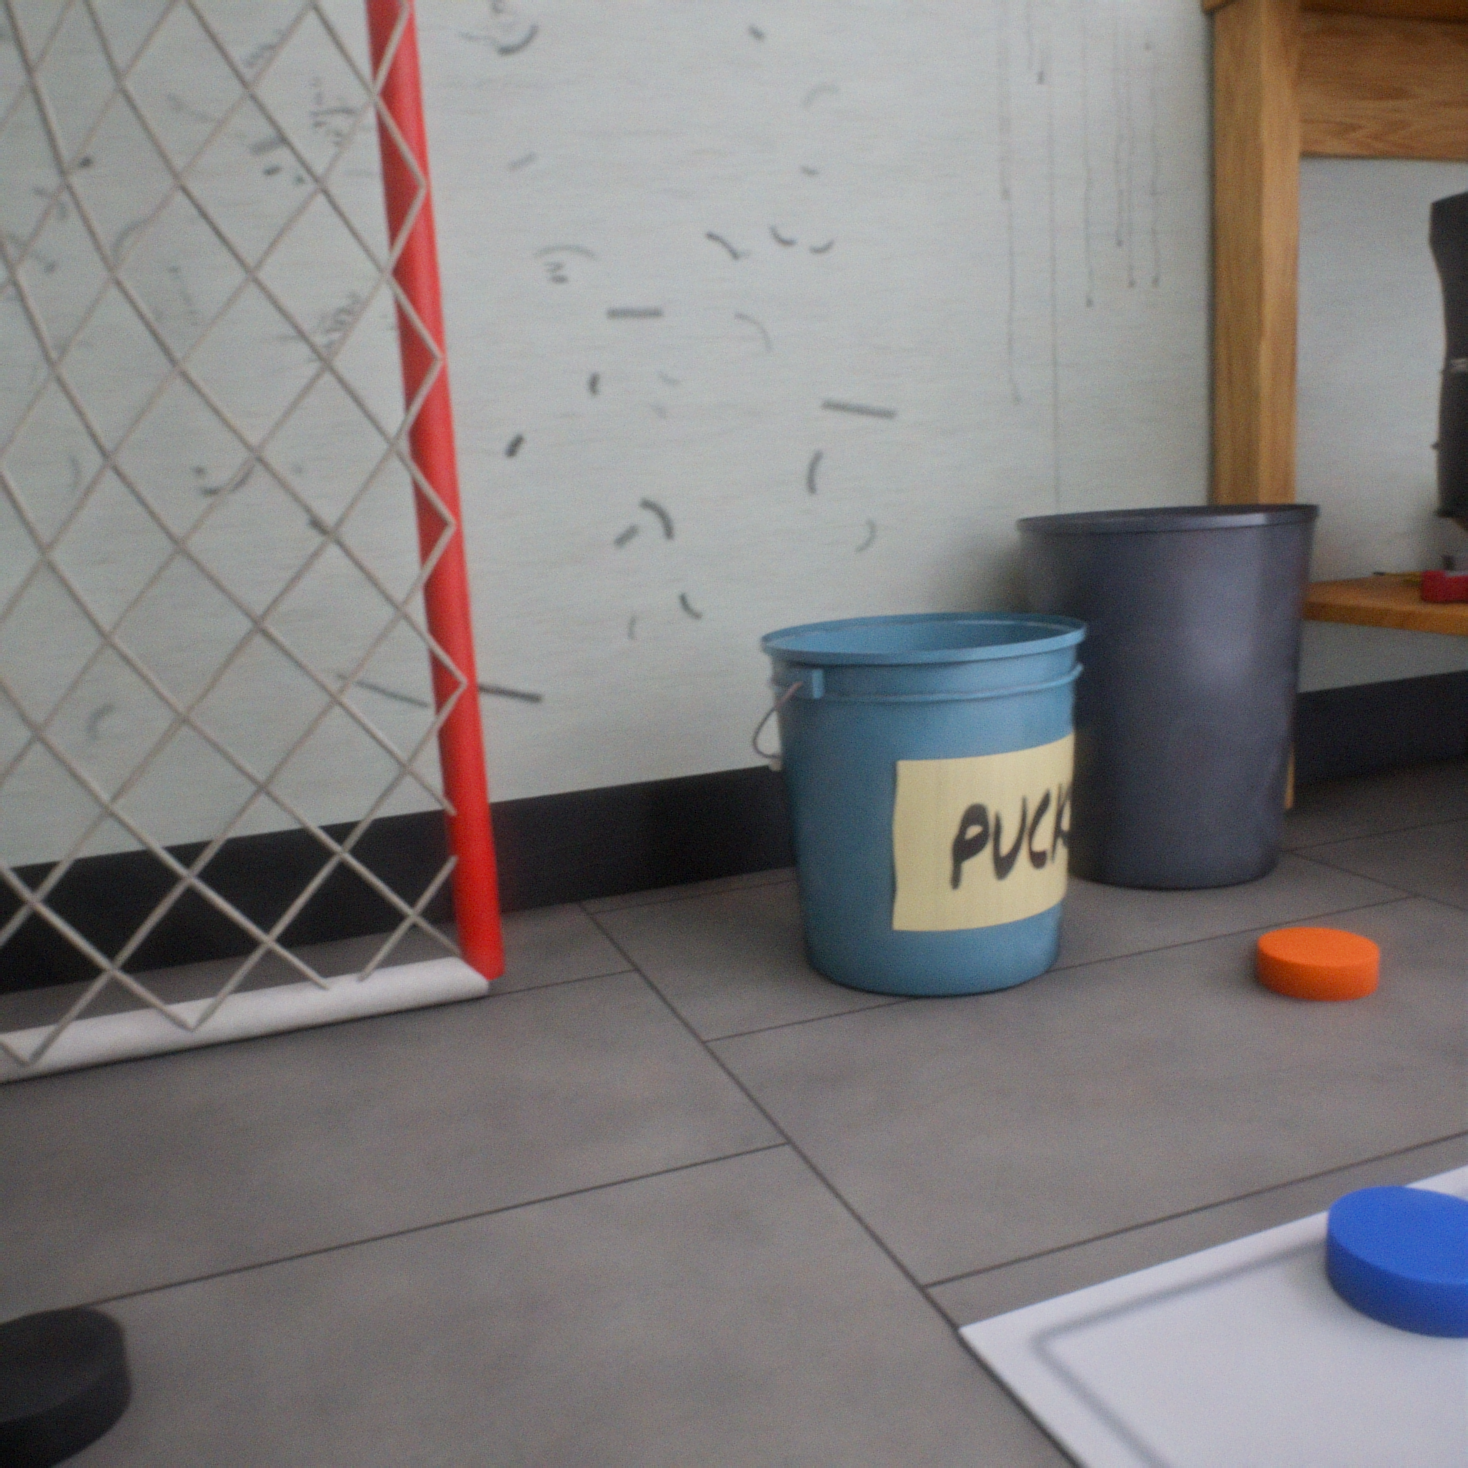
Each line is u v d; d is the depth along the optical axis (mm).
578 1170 737
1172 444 1359
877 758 909
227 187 1036
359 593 1114
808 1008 941
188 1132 809
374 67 878
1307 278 1385
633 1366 570
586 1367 571
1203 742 1105
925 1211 675
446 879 1171
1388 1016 869
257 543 1081
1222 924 1056
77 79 991
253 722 1101
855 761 917
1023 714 907
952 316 1257
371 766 1138
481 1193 719
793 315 1204
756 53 1158
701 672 1225
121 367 1029
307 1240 683
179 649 1073
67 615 1042
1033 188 1265
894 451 1257
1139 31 1278
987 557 1307
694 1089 827
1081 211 1286
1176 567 1070
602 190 1132
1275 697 1116
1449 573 1188
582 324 1143
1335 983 895
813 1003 950
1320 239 1383
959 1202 682
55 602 1038
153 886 1090
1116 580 1091
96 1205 730
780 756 1063
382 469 898
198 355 1046
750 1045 886
